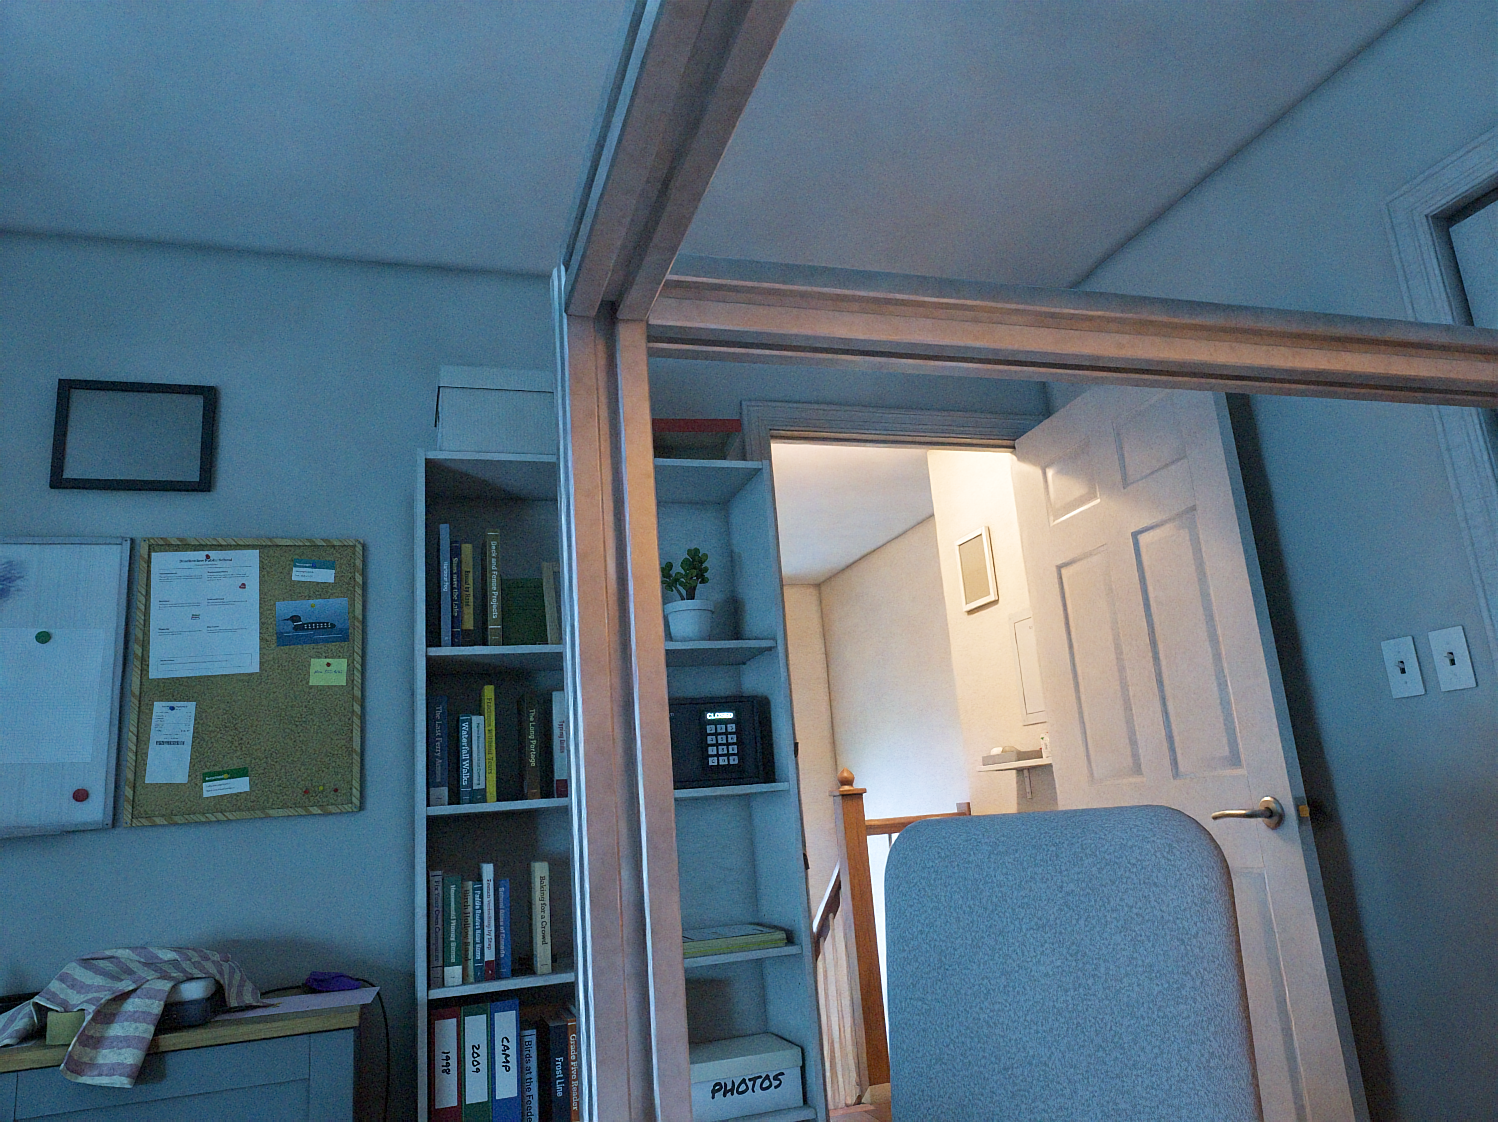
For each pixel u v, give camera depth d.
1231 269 2.502
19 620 2.212
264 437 2.471
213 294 2.518
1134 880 0.997
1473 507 1.928
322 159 2.250
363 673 2.405
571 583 0.470
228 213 2.413
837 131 2.291
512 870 2.375
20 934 2.086
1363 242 2.161
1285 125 2.352
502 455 2.311
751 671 2.572
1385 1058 2.106
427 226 2.526
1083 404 2.787
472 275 2.733
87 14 1.818
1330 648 2.234
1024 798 3.752
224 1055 1.756
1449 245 2.018
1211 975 0.930
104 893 2.146
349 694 2.374
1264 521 2.404
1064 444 2.872
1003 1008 1.080
